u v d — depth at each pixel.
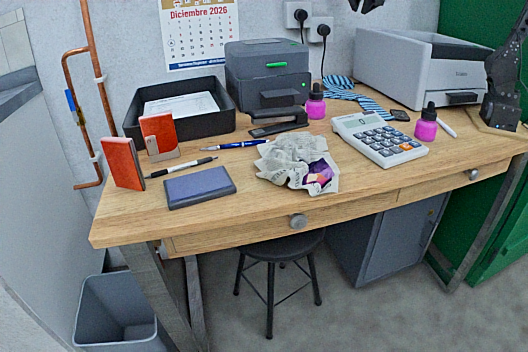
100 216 0.410
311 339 0.918
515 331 0.767
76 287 0.787
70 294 0.736
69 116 0.834
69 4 0.659
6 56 0.661
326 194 0.434
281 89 0.716
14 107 0.596
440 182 0.588
